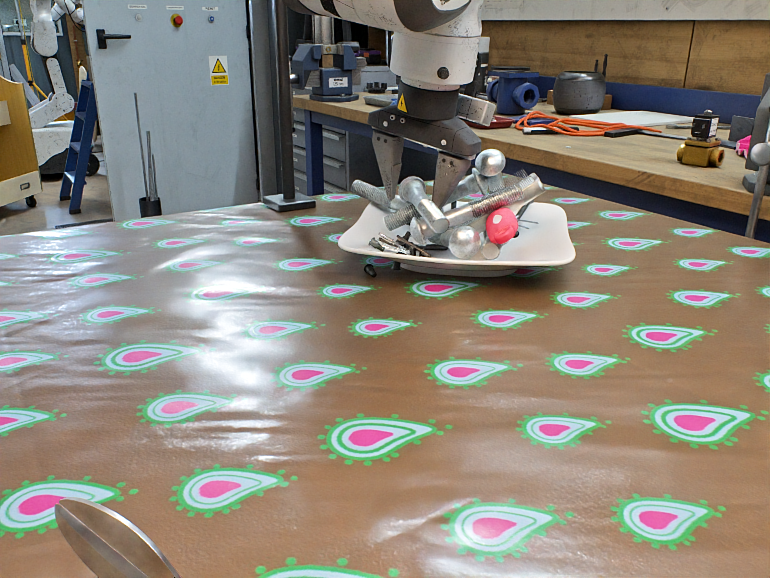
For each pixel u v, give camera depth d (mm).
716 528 365
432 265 700
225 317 621
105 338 577
